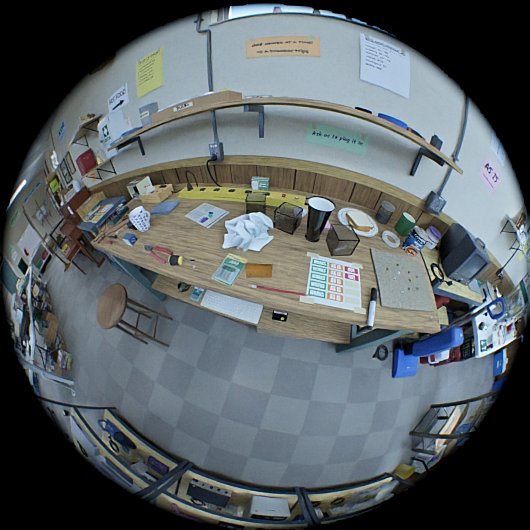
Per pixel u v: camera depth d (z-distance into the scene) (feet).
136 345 3.435
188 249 1.705
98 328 3.476
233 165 2.389
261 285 1.439
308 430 2.371
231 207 2.187
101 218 2.614
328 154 1.860
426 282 1.421
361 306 1.298
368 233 1.820
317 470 1.495
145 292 4.525
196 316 4.154
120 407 2.075
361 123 1.297
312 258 1.625
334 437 2.147
